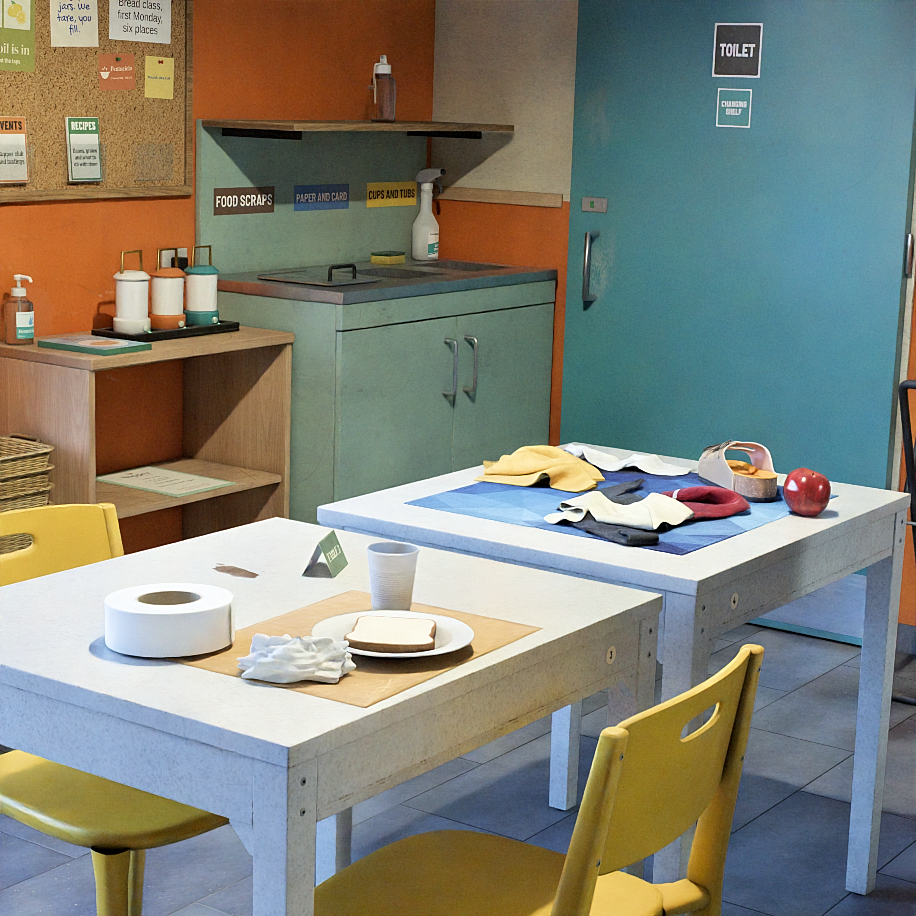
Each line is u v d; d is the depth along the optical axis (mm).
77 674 2167
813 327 4954
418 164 5560
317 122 4843
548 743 4198
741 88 4978
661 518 2969
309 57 5128
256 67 4959
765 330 5034
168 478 4630
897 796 3946
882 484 4903
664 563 2770
